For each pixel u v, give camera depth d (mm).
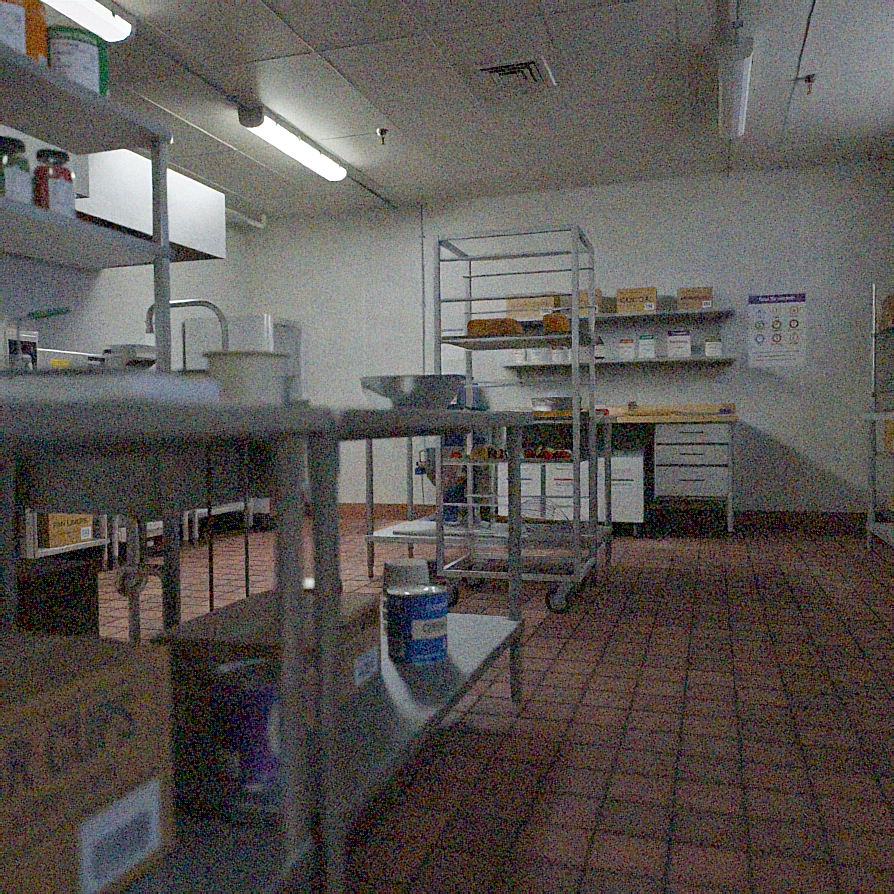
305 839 1212
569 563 5109
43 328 5508
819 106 5159
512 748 2229
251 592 4344
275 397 1494
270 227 7773
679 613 3757
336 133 5537
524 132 5562
